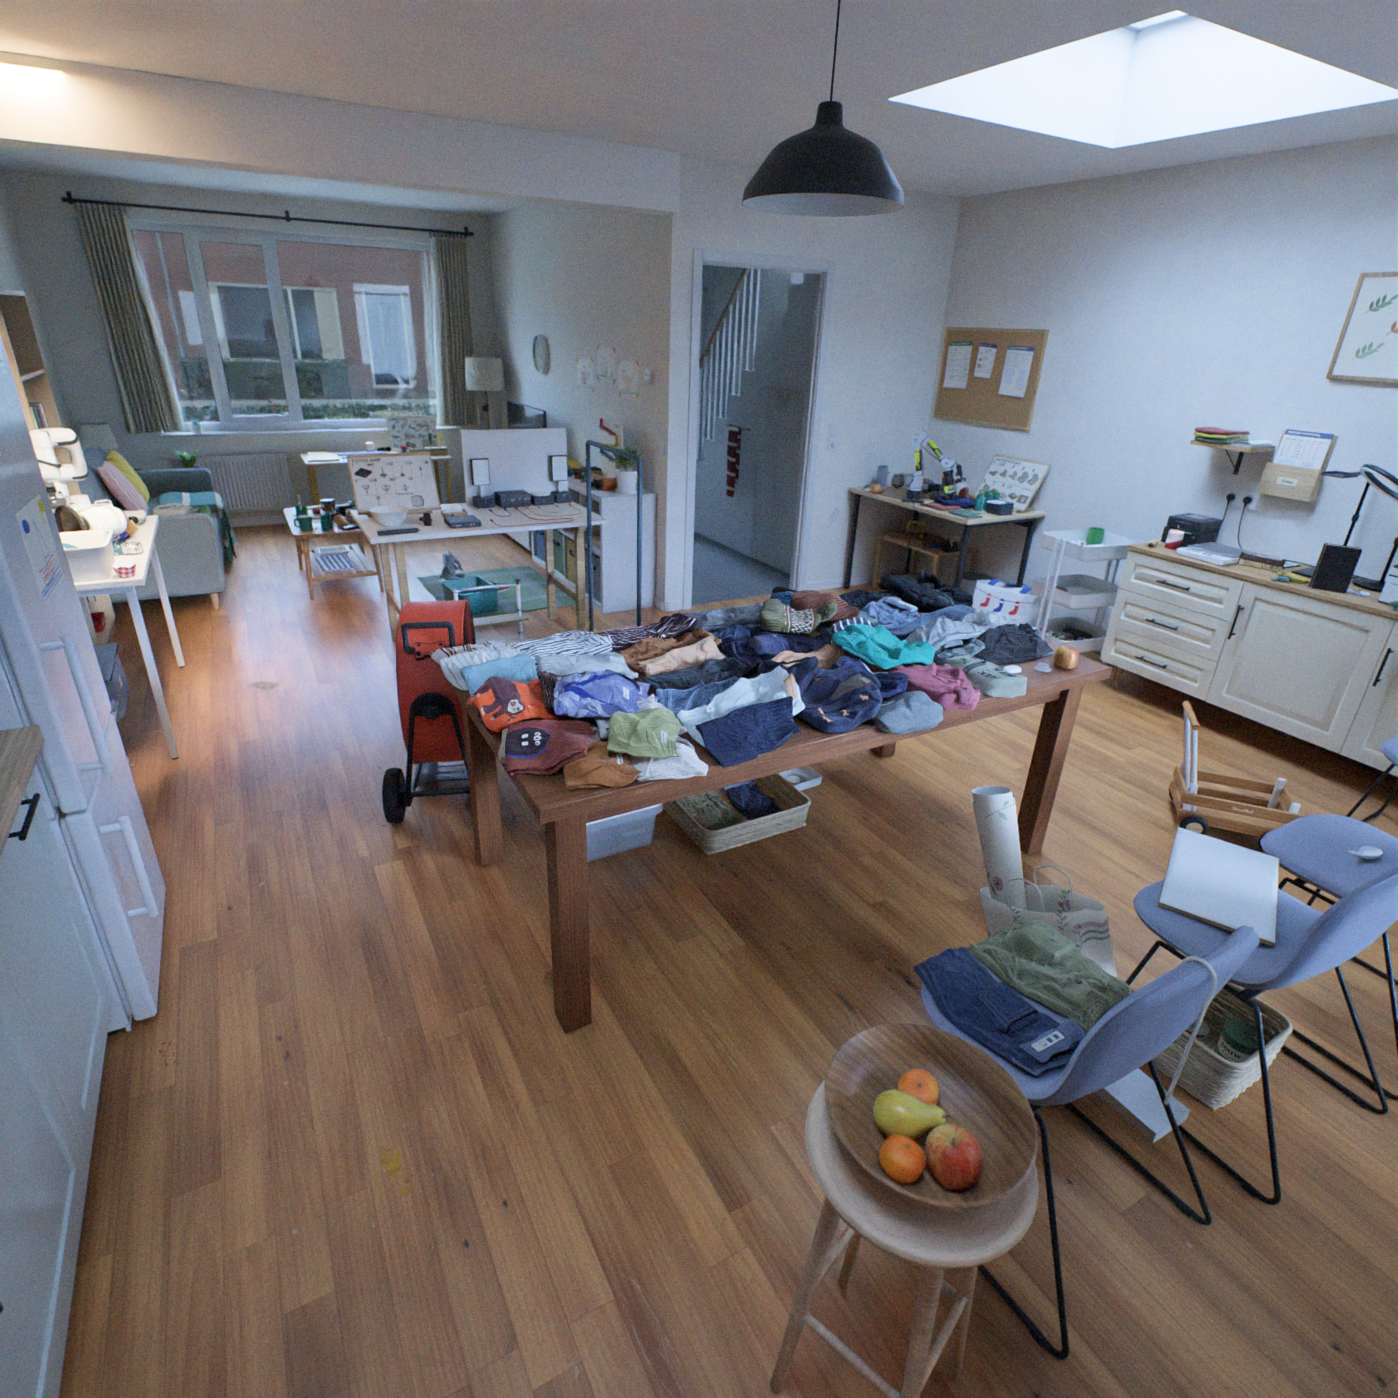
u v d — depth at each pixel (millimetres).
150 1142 1838
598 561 5292
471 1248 1653
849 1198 1116
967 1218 1096
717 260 4644
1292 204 3711
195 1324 1510
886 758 3637
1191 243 4118
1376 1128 1983
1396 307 3438
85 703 1792
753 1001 2291
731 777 2135
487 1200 1745
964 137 3713
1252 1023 2157
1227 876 2119
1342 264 3588
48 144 3134
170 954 2377
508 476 4710
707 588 5920
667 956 2443
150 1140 1842
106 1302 1538
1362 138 3445
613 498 5050
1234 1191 1822
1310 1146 1932
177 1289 1564
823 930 2574
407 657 2881
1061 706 2738
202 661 4366
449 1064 2061
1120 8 2218
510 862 2840
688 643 2687
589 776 1854
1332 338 3668
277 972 2327
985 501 5086
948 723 2498
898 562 6274
